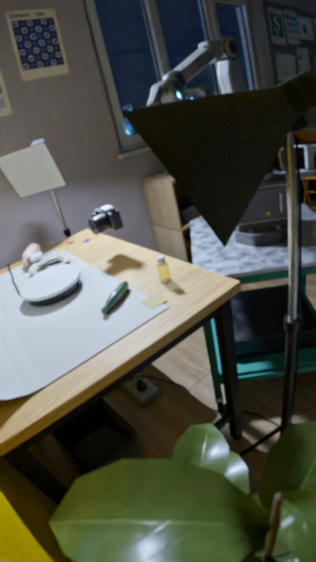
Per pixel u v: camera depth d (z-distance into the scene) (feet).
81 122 5.786
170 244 7.433
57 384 1.948
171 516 0.607
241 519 0.600
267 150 1.366
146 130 1.264
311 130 9.046
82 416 3.507
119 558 0.510
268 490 0.774
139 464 0.721
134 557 0.506
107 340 2.239
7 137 5.014
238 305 4.576
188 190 1.372
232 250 3.497
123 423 3.260
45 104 5.225
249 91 1.268
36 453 3.309
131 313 2.476
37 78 4.951
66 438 3.414
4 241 5.585
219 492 0.653
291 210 1.659
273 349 3.982
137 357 2.078
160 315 2.387
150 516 0.614
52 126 5.459
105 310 2.487
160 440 3.281
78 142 5.892
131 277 3.021
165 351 2.375
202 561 0.482
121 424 3.368
